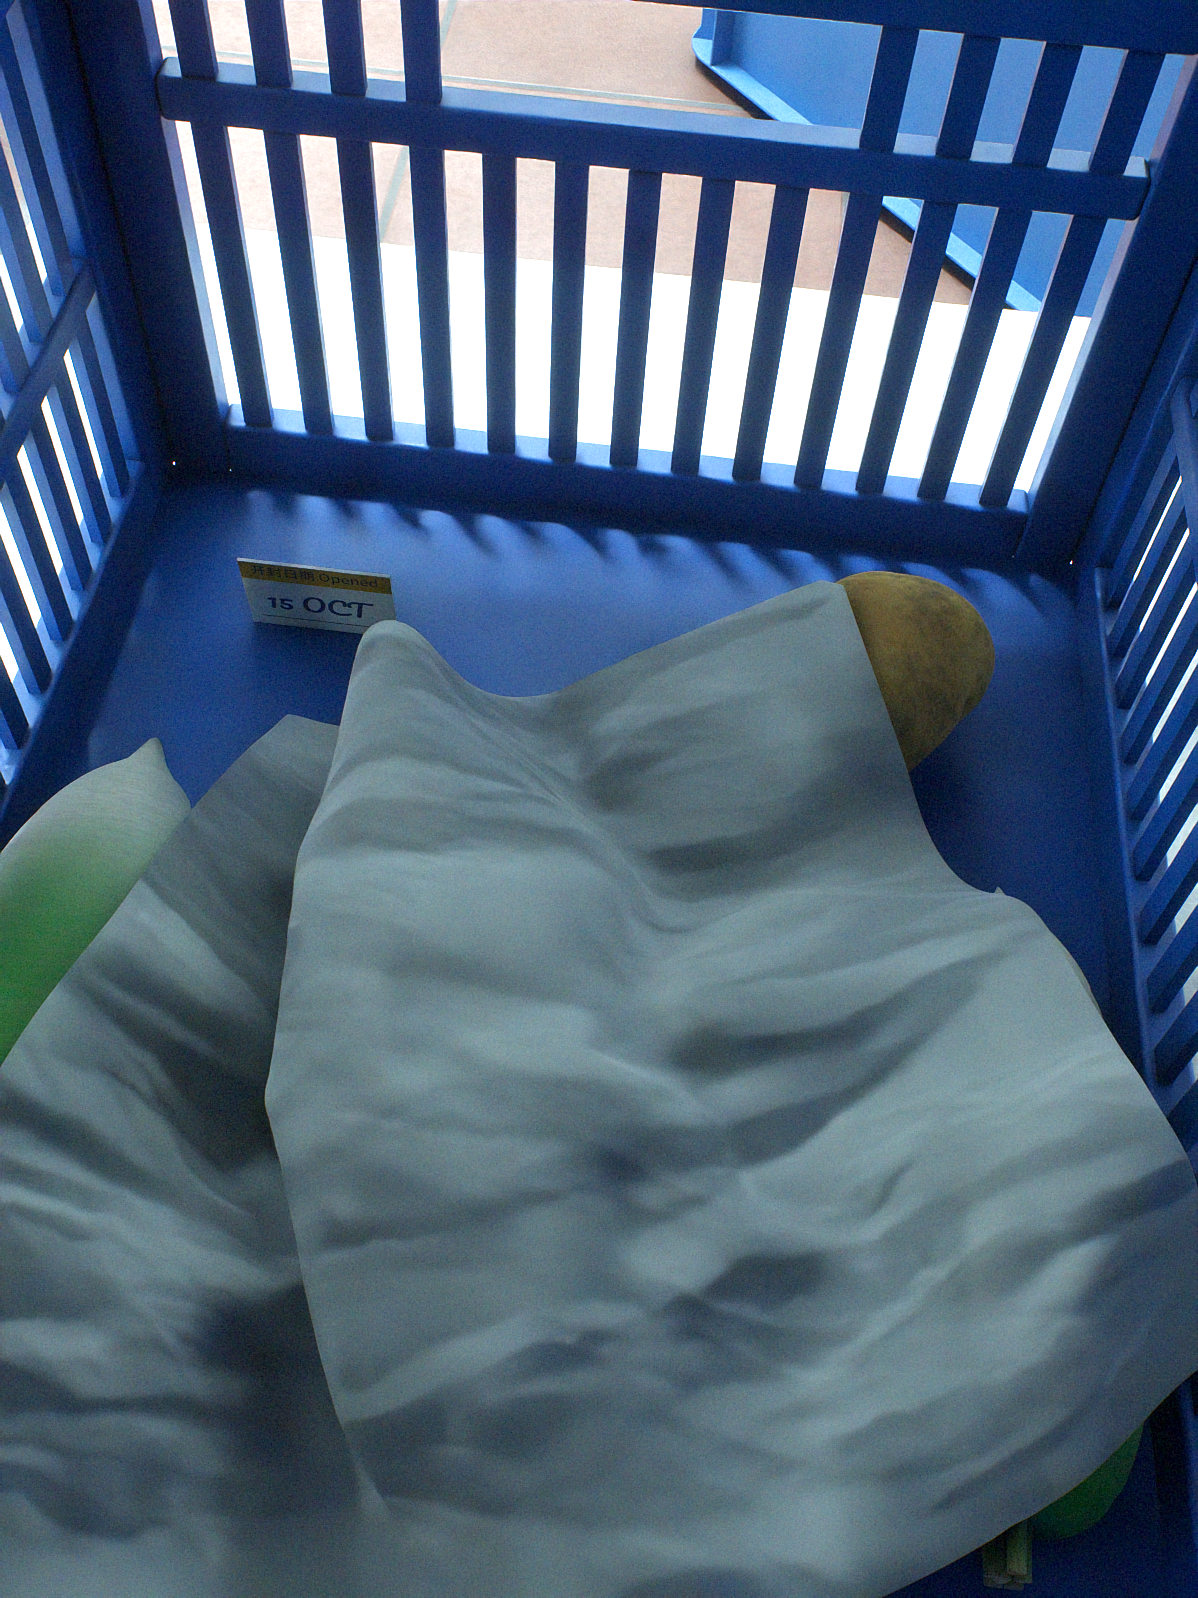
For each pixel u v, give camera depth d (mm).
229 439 571
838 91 1051
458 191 1048
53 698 494
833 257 1025
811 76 1067
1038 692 539
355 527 570
